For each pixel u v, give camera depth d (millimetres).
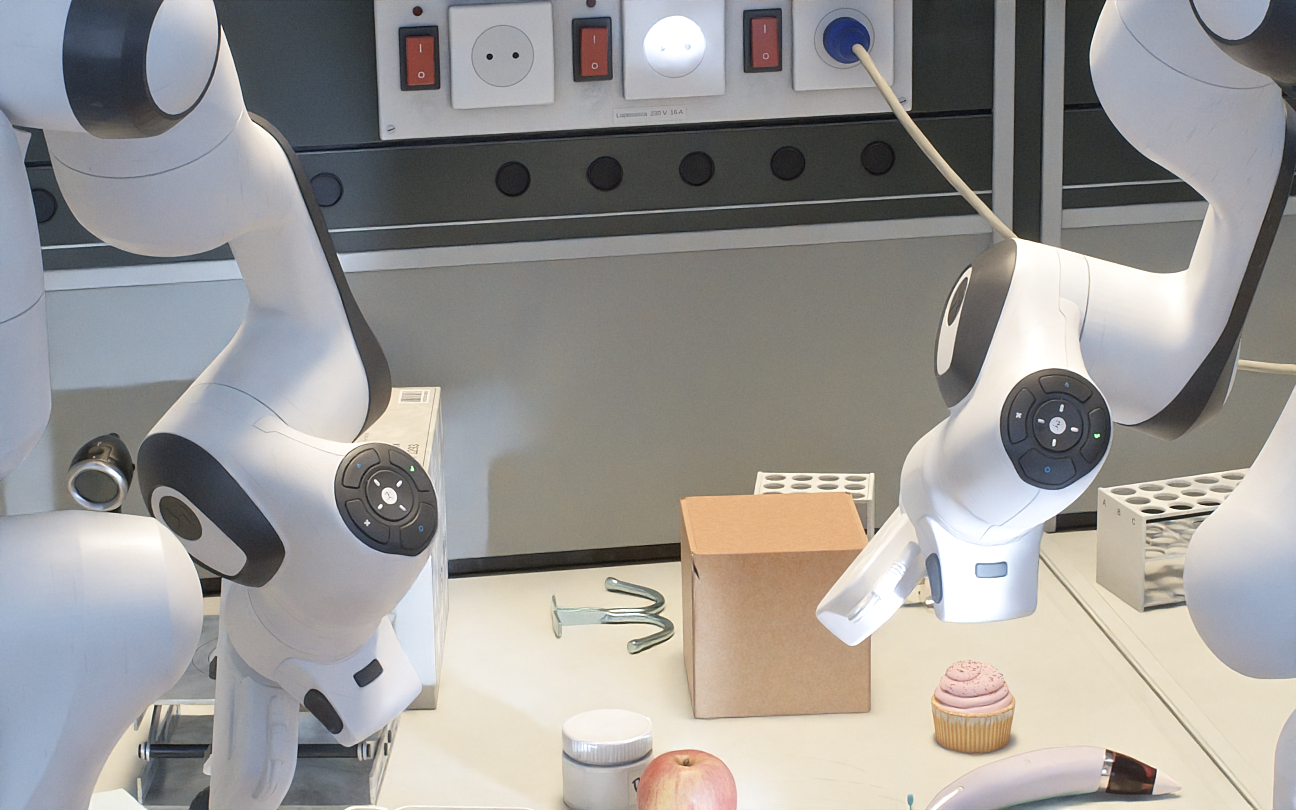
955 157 2869
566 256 2834
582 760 2419
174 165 1859
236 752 2138
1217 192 2009
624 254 2842
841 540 2576
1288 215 2939
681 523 2668
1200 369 2116
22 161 1724
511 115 2788
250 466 2015
